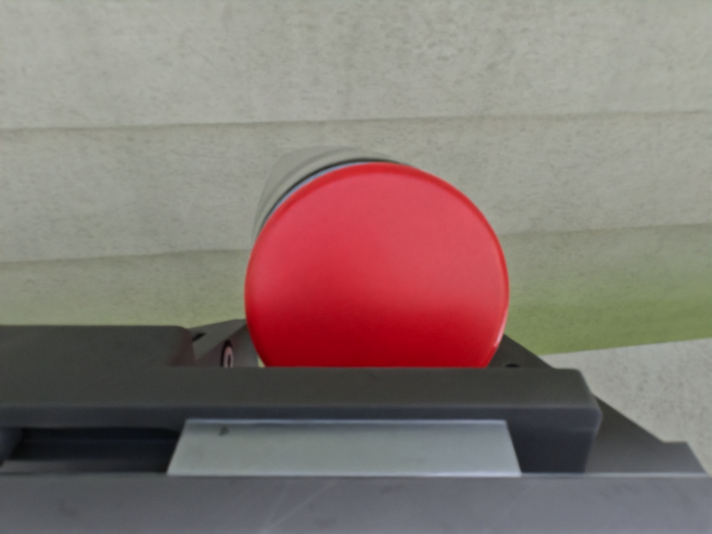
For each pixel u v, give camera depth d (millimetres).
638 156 407
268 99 324
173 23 287
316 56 310
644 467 88
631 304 574
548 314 567
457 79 331
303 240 92
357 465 62
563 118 375
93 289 442
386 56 315
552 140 386
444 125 366
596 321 587
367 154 127
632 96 356
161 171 362
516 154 390
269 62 309
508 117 368
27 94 303
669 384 385
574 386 69
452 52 319
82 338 77
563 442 70
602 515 54
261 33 297
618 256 500
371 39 307
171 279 446
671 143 402
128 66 300
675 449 91
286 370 71
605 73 342
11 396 67
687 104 366
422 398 67
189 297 463
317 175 118
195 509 54
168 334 78
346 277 93
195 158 358
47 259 400
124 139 342
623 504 55
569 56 330
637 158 408
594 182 419
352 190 91
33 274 423
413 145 374
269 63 309
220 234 405
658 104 363
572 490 56
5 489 56
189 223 394
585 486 57
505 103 347
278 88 320
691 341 411
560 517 54
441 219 93
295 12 292
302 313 93
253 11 289
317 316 94
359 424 67
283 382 69
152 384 69
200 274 447
